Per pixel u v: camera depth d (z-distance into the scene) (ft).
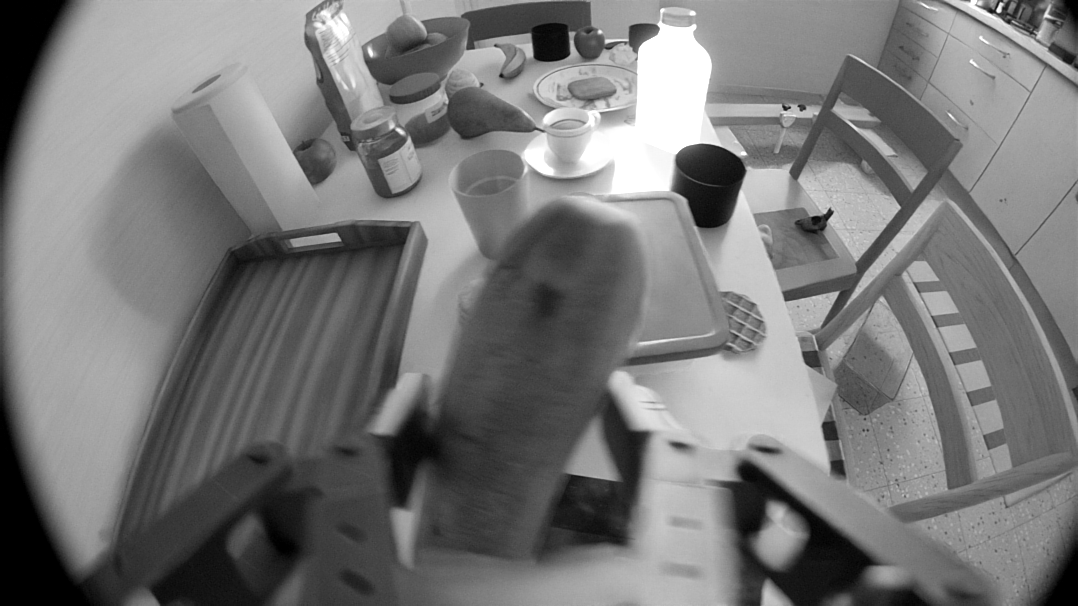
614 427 0.342
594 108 1.939
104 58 0.745
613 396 0.348
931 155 1.785
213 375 1.104
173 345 1.178
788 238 2.651
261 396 1.054
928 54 4.623
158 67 0.991
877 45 5.735
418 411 0.330
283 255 1.421
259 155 1.255
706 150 1.410
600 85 2.040
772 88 6.873
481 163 1.266
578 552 0.171
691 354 0.874
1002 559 1.988
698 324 0.907
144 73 0.933
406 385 0.338
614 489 0.891
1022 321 0.905
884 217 4.772
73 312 0.742
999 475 0.854
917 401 3.146
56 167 0.650
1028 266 3.312
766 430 0.941
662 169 1.621
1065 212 2.656
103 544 0.689
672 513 0.169
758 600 0.689
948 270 1.292
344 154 1.935
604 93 1.995
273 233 1.341
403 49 2.169
